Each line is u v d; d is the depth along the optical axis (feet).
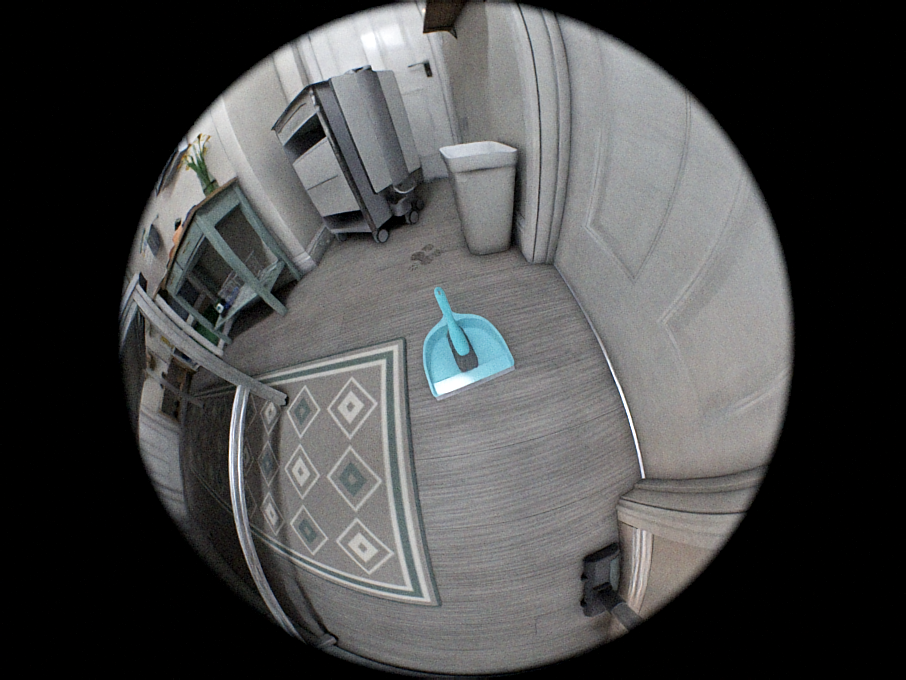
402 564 0.916
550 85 0.568
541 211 1.628
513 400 1.522
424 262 2.549
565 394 1.459
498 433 1.416
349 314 2.327
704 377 0.506
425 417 1.570
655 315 0.873
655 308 0.862
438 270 2.415
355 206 2.384
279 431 1.647
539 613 0.457
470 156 1.329
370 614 0.513
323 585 0.668
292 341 2.329
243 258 2.393
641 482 0.873
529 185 1.509
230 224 1.709
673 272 0.647
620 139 0.550
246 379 1.293
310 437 1.580
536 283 2.065
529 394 1.521
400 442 1.476
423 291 2.274
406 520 1.138
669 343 0.784
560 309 1.854
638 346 1.086
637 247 0.892
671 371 0.772
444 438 1.463
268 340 2.496
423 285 2.325
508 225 2.080
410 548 1.002
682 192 0.370
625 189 0.767
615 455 1.114
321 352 2.112
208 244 1.653
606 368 1.479
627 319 1.168
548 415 1.408
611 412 1.292
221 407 1.994
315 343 2.206
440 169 4.143
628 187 0.734
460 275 2.304
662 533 0.333
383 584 0.781
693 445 0.506
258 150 1.172
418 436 1.499
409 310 2.166
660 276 0.758
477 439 1.420
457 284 2.237
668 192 0.473
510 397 1.538
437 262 2.500
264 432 1.658
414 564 0.916
